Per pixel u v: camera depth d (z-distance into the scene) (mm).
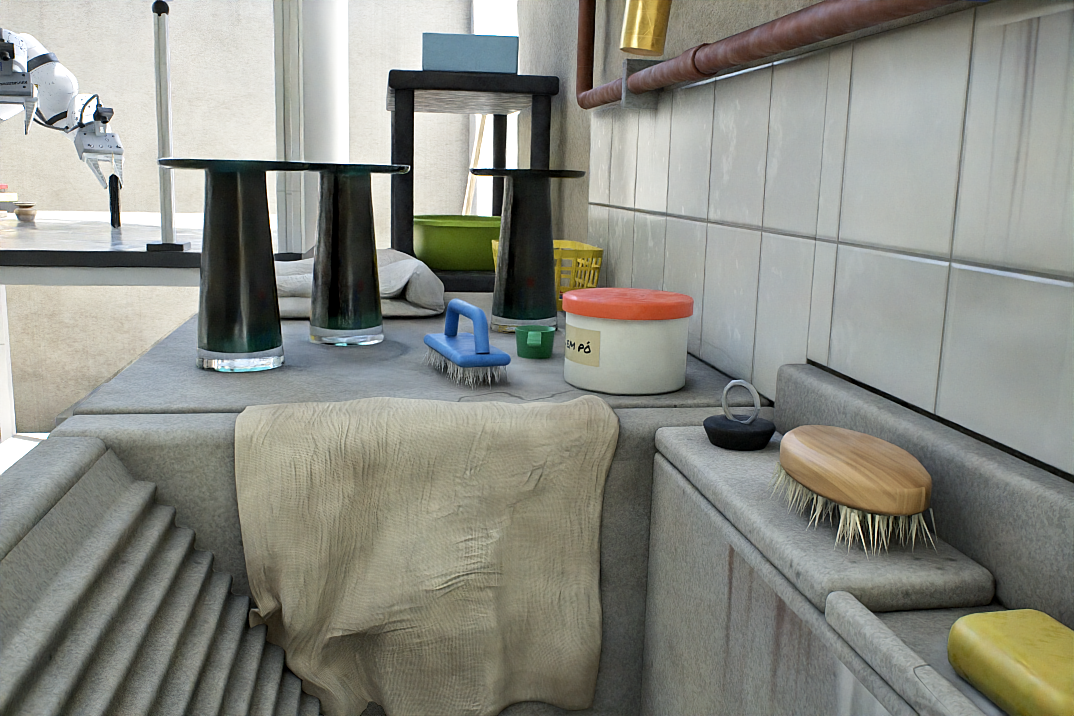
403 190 1805
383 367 963
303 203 1591
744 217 916
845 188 716
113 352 3725
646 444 773
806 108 781
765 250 866
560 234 1885
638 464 775
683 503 695
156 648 579
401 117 1781
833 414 678
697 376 961
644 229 1262
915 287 622
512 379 924
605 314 854
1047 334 498
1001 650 391
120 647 541
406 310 1278
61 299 3658
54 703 451
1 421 2904
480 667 756
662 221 1181
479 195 3400
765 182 865
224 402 802
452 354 884
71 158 3570
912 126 624
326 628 730
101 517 627
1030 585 470
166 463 715
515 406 786
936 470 551
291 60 1547
